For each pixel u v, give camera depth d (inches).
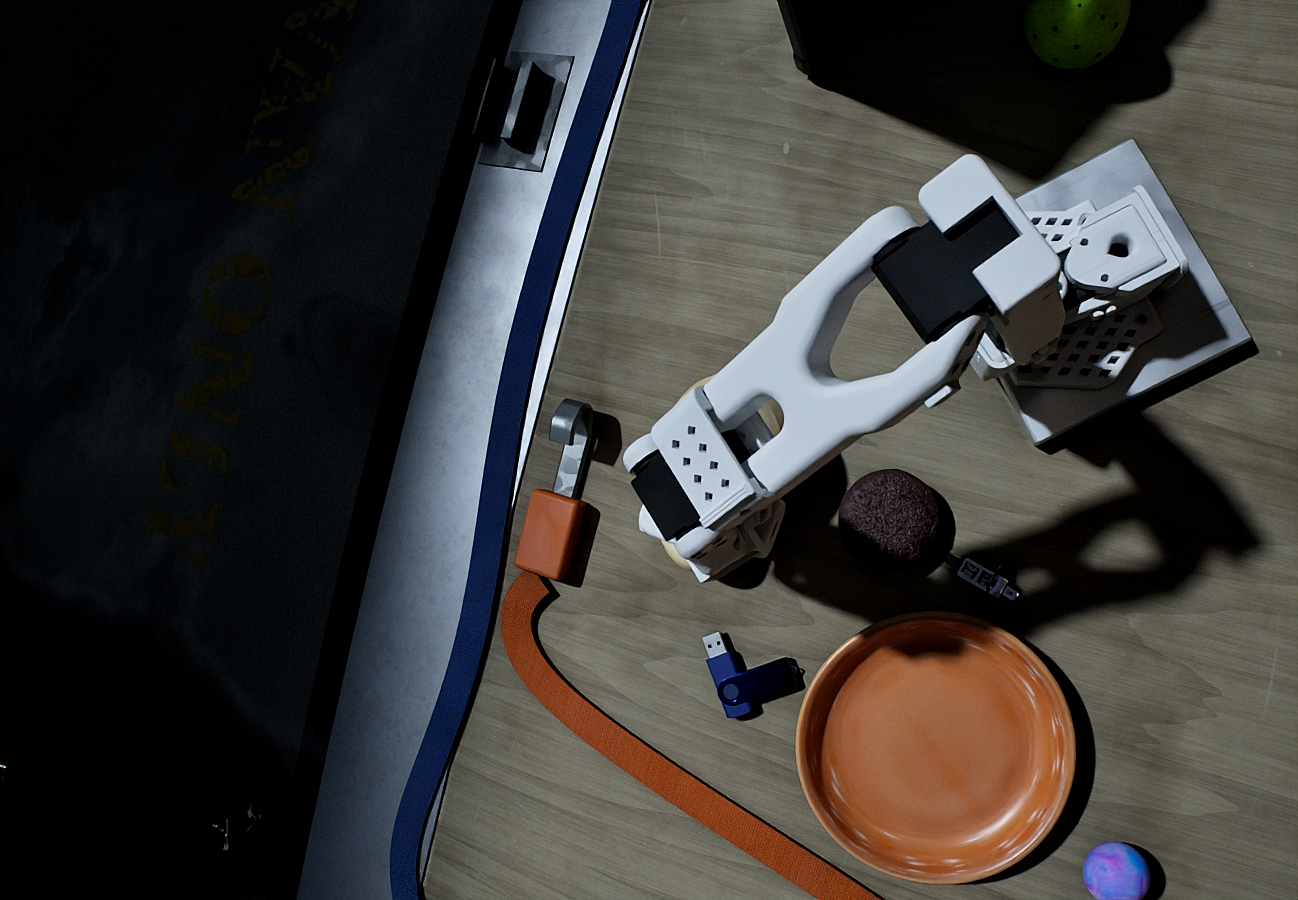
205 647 55.74
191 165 59.32
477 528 24.05
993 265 10.63
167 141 60.35
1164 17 19.45
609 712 22.69
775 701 21.36
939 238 11.09
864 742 20.24
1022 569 19.76
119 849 47.37
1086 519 19.38
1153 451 19.00
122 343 60.20
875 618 20.75
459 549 24.31
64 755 58.95
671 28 23.50
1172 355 18.42
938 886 19.78
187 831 46.78
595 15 24.19
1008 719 19.27
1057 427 19.13
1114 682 18.92
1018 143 20.40
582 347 23.64
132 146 61.55
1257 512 18.19
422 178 52.77
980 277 10.70
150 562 57.83
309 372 54.40
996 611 19.88
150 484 58.29
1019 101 20.45
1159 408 19.02
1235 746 17.98
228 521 55.74
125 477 59.15
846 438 12.38
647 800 22.19
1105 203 19.08
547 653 23.35
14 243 65.28
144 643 57.57
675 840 21.88
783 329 12.59
